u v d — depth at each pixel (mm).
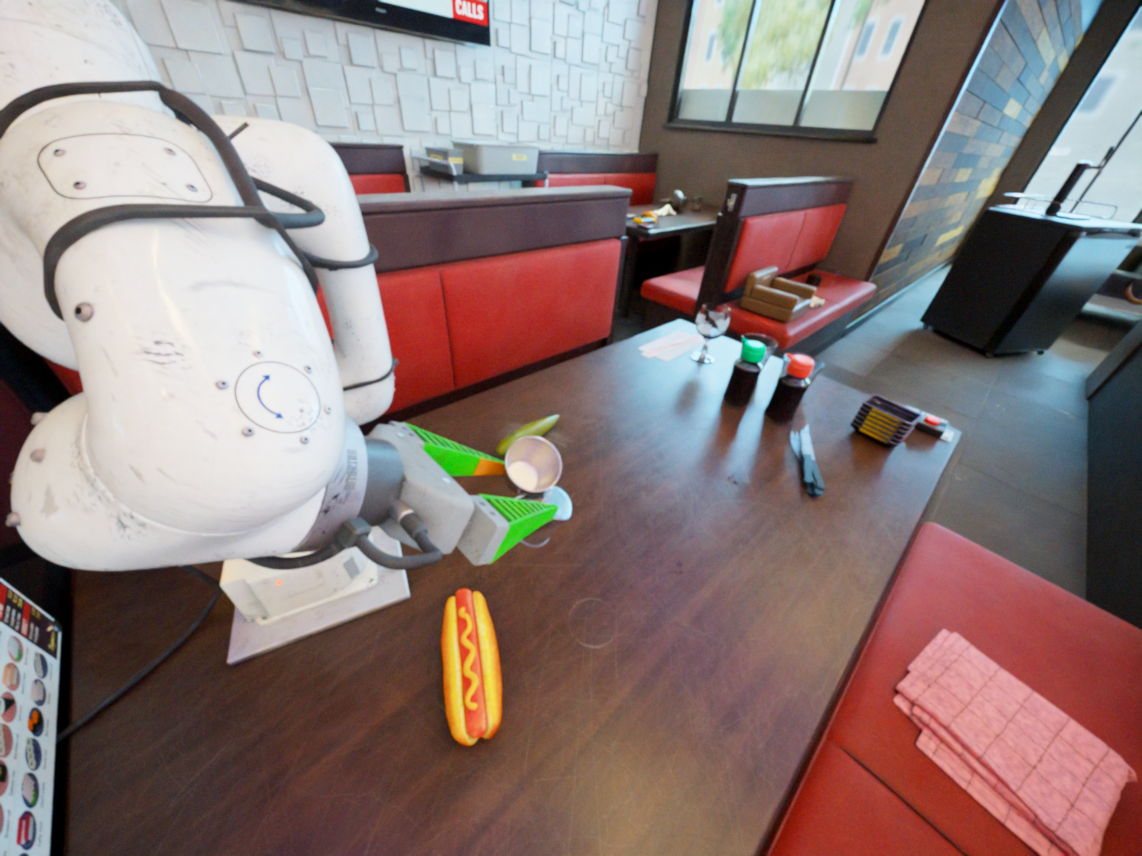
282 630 470
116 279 124
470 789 378
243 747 391
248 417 135
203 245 143
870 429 861
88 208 127
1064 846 566
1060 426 2398
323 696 429
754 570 591
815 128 2935
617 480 721
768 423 899
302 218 180
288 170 291
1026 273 2861
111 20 195
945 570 956
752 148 3234
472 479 699
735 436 851
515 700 438
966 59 2297
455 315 1157
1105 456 1989
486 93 2801
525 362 1440
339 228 325
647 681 462
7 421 562
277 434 140
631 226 2592
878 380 2714
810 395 1011
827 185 2585
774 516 678
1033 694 711
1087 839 564
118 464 125
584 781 388
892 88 2581
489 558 263
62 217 125
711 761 407
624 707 440
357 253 344
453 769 389
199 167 153
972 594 908
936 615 859
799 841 572
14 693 359
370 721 415
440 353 1180
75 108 140
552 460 403
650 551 605
